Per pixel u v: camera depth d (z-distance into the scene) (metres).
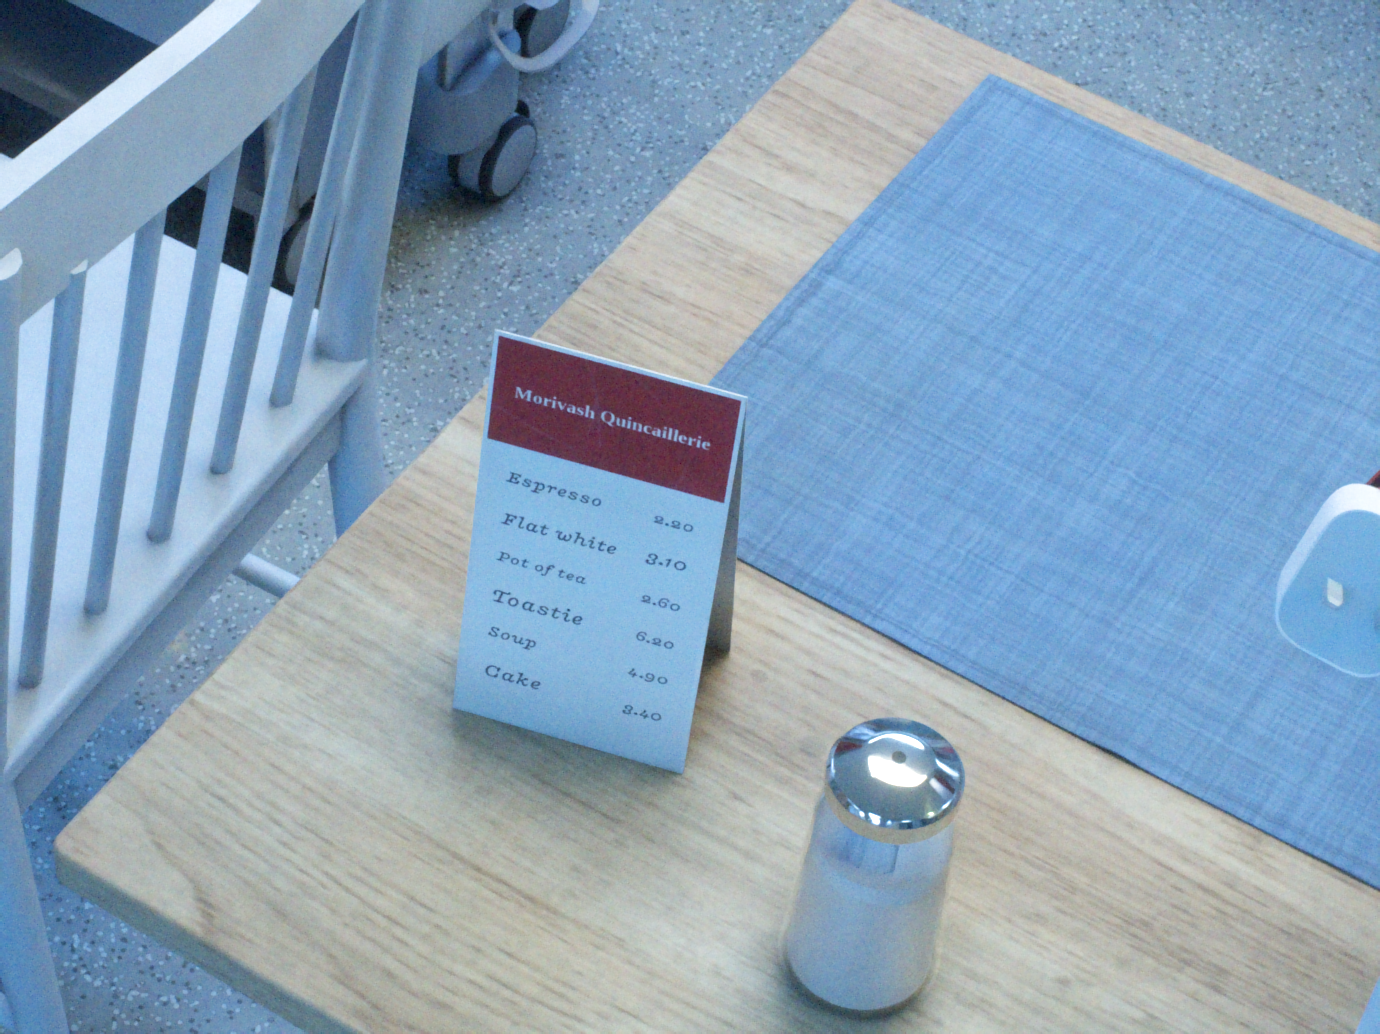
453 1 2.440
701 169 1.697
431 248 2.710
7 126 2.777
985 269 1.660
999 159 1.716
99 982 2.215
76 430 1.934
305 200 2.605
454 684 1.462
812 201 1.686
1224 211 1.701
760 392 1.592
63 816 2.305
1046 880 1.412
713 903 1.393
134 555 1.873
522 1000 1.354
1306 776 1.457
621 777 1.434
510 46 2.646
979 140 1.725
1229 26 2.976
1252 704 1.483
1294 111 2.903
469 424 1.567
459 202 2.749
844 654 1.489
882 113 1.736
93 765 2.337
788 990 1.366
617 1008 1.354
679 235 1.663
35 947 1.875
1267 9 2.997
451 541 1.517
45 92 2.643
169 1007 2.206
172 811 1.405
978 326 1.632
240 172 2.588
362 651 1.471
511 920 1.380
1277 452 1.589
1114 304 1.649
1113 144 1.731
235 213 2.723
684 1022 1.352
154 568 1.867
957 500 1.554
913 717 1.467
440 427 2.578
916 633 1.497
